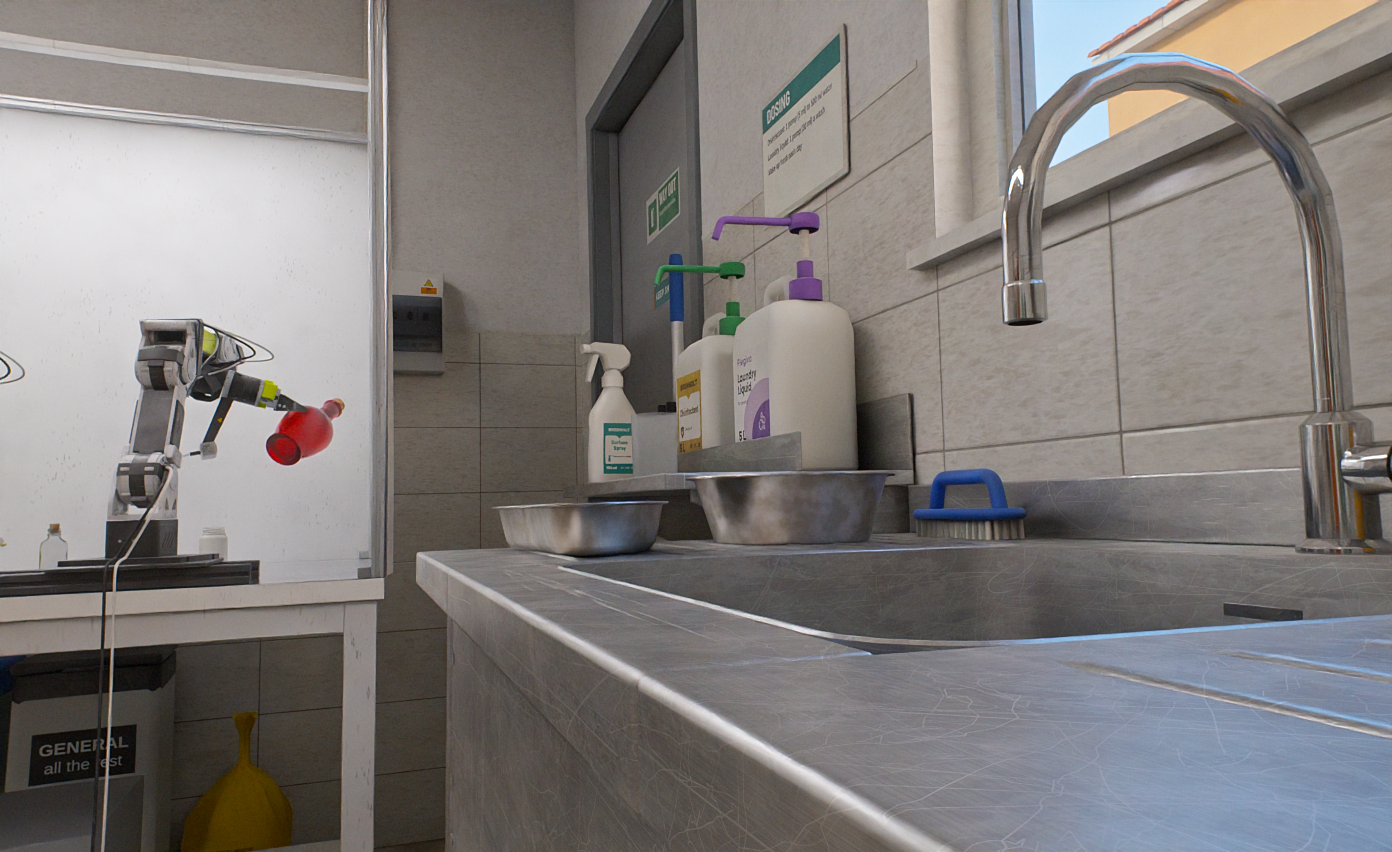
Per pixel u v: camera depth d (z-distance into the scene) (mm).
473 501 3101
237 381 1943
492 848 531
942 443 1249
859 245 1456
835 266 1528
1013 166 615
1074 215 1027
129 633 1518
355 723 1606
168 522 1612
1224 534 830
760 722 188
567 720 324
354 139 2439
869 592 843
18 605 1469
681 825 212
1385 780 146
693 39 2148
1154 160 898
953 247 1185
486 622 521
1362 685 216
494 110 3227
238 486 2318
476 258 3168
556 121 3292
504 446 3146
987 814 131
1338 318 681
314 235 2418
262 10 3023
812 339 1378
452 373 3113
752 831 174
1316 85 748
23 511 2187
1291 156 685
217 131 2370
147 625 1526
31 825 1733
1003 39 1256
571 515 818
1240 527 815
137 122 2321
